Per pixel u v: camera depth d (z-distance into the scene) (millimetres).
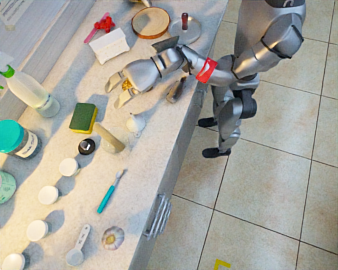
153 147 702
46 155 713
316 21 1999
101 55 795
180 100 758
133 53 844
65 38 858
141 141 712
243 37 714
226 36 1996
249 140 1632
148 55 836
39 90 664
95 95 785
